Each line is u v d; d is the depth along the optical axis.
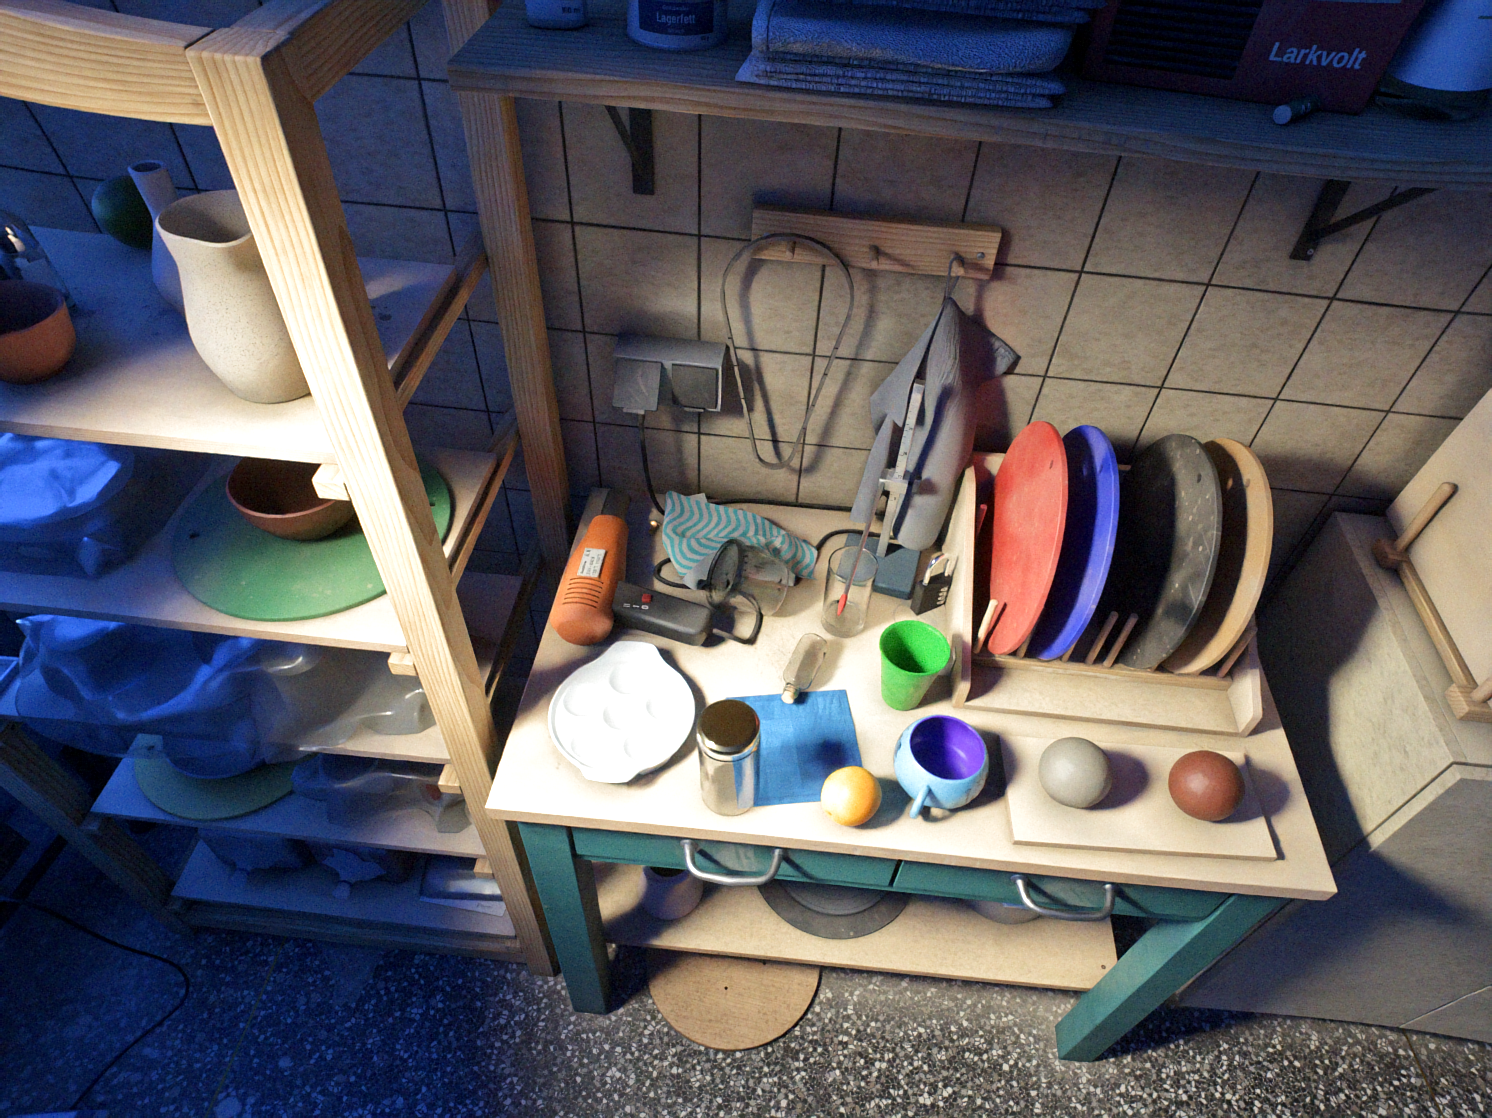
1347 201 1.004
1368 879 1.216
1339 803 1.230
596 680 1.136
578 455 1.375
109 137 1.068
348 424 0.727
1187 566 1.045
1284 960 1.436
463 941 1.615
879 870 1.125
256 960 1.659
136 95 0.551
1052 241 1.069
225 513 1.069
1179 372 1.185
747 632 1.226
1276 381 1.182
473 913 1.590
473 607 1.337
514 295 1.090
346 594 0.997
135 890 1.530
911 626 1.122
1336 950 1.394
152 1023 1.578
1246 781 1.100
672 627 1.159
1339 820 1.226
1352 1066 1.642
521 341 1.137
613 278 1.151
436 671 0.973
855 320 1.166
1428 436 1.223
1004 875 1.107
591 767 1.046
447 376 1.286
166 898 1.583
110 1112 1.487
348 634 0.970
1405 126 0.728
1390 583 1.222
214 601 0.979
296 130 0.569
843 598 1.052
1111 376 1.197
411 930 1.622
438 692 1.002
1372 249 1.041
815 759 1.097
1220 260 1.070
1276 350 1.149
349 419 0.723
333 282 0.636
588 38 0.748
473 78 0.701
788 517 1.384
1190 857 1.041
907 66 0.689
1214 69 0.731
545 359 1.179
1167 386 1.202
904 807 1.062
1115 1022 1.454
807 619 1.248
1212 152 0.695
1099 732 1.150
